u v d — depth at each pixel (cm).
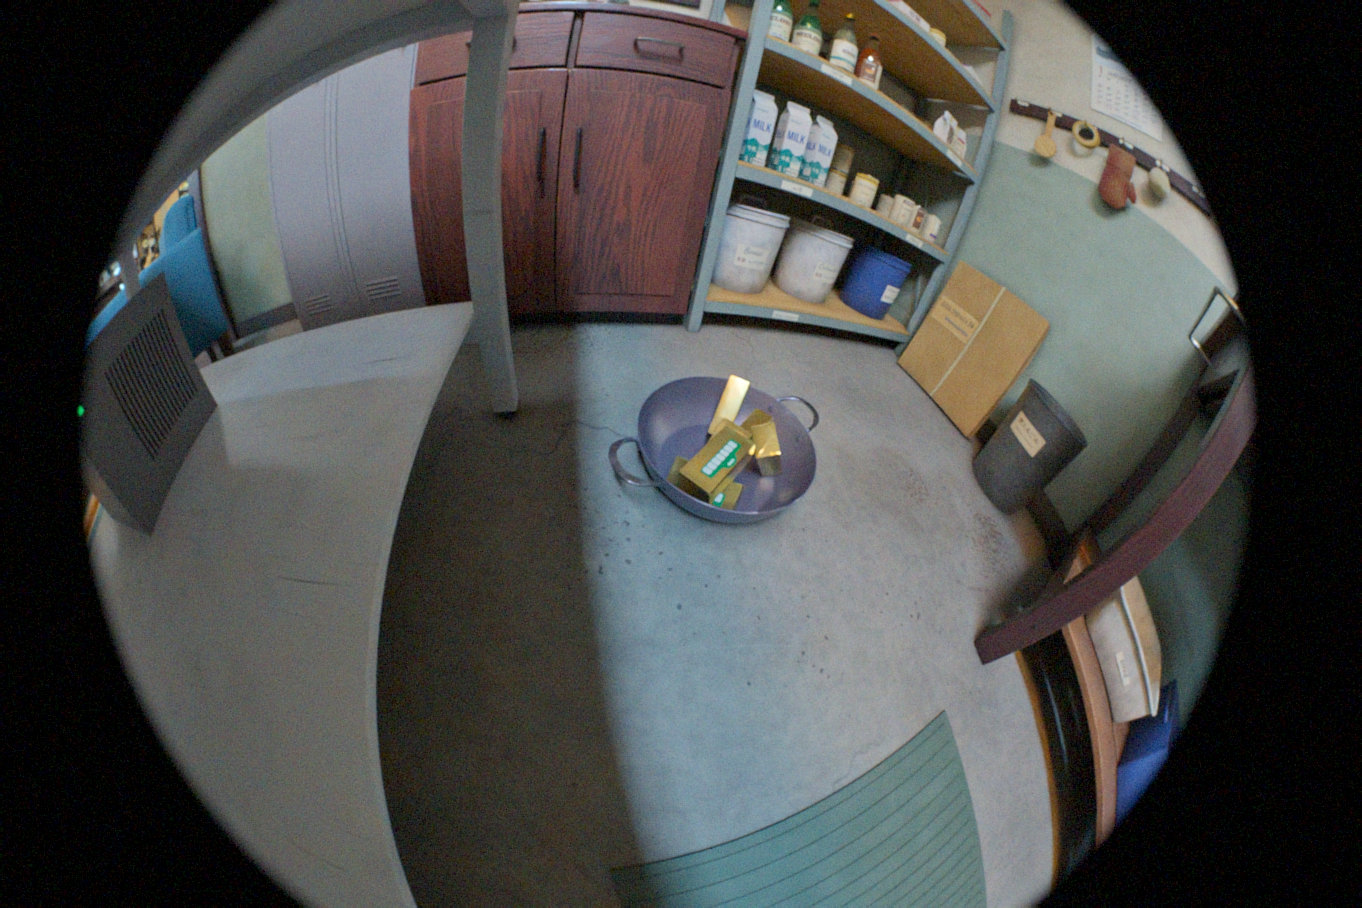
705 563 48.9
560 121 48.5
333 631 13.5
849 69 44.7
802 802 24.2
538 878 13.4
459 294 71.6
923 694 34.3
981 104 42.4
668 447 64.1
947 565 52.9
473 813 18.2
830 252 93.4
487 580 40.9
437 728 24.9
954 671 36.5
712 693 35.4
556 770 25.4
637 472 59.1
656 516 53.5
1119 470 35.0
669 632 40.8
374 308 71.0
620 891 13.8
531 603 40.2
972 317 83.2
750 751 29.9
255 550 13.8
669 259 79.6
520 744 26.8
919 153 77.3
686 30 35.4
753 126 61.1
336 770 6.7
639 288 84.0
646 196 66.1
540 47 33.3
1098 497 42.5
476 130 26.2
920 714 31.8
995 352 76.1
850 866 14.6
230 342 44.5
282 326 78.3
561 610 40.4
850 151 81.2
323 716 9.0
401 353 36.0
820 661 39.3
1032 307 62.3
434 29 12.0
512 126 46.0
